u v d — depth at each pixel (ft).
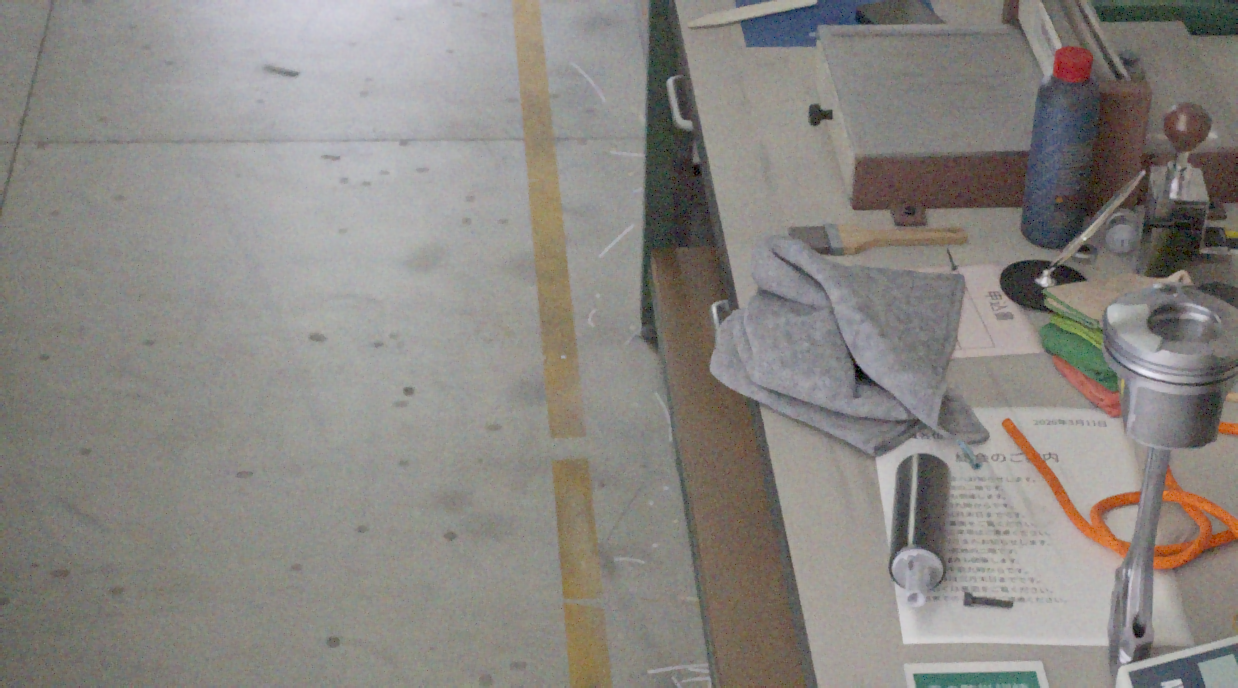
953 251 7.430
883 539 6.240
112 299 12.189
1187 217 7.158
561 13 15.084
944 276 7.252
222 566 10.534
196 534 10.705
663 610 10.440
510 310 12.304
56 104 13.772
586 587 10.537
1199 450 6.640
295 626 10.237
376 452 11.261
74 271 12.379
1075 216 7.420
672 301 11.461
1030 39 8.105
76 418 11.359
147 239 12.666
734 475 10.362
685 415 10.705
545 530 10.850
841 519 6.300
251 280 12.401
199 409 11.466
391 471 11.148
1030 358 6.967
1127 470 6.542
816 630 5.932
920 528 6.044
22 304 12.110
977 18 8.763
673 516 10.982
